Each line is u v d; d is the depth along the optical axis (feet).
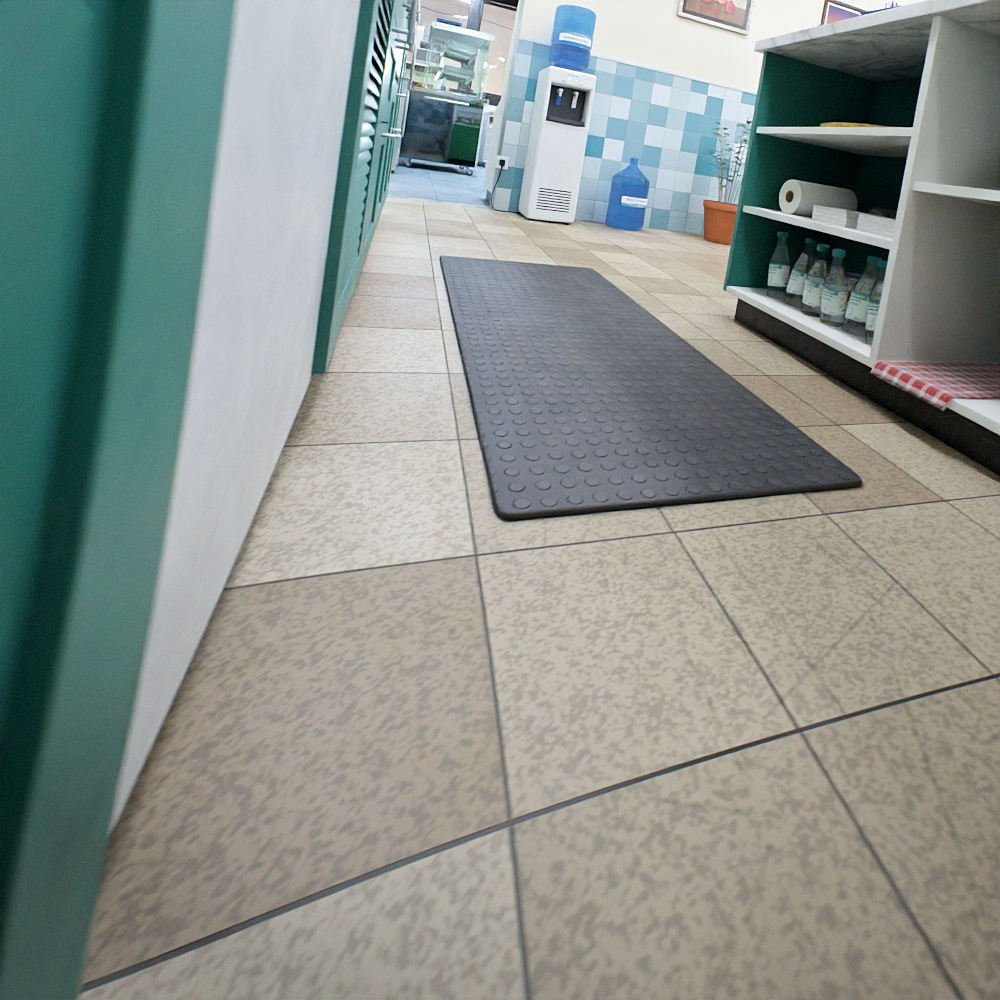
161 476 0.682
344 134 2.461
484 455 2.647
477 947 1.108
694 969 1.129
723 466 2.893
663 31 13.294
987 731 1.715
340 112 2.226
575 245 9.330
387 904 1.144
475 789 1.335
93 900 0.753
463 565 1.984
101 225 0.498
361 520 2.124
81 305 0.500
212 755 1.337
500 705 1.525
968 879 1.355
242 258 1.083
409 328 4.228
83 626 0.558
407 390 3.229
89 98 0.469
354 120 2.470
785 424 3.532
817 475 2.955
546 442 2.844
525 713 1.515
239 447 1.291
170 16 0.528
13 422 0.442
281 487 2.237
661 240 11.772
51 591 0.518
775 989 1.127
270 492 2.200
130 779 0.969
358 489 2.297
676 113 13.662
